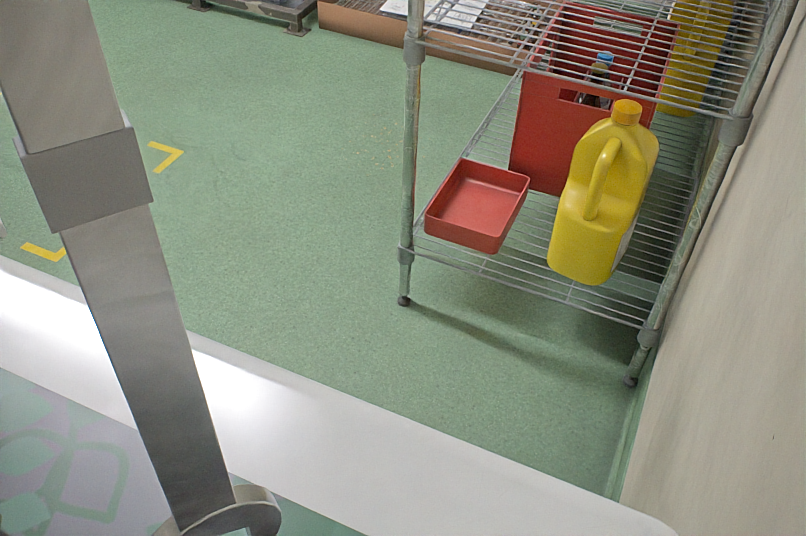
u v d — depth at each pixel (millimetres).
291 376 289
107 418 269
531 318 1444
